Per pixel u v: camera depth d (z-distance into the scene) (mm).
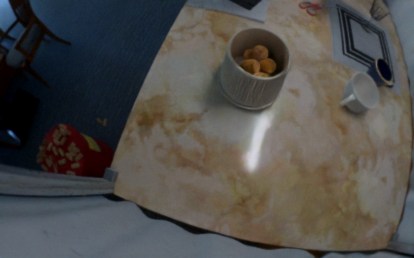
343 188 464
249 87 433
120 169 507
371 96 479
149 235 324
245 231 454
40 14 2024
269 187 481
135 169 506
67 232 190
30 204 211
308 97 539
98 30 1783
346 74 555
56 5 2026
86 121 1525
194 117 536
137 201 484
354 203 448
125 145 523
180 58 585
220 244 379
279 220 456
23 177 188
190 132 526
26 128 1493
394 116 508
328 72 558
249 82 414
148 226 387
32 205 213
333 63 567
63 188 293
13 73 1579
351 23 617
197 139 521
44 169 952
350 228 427
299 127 518
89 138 1203
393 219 408
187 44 597
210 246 355
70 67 1683
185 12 635
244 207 471
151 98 555
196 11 634
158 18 1768
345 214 442
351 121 514
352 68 560
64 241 170
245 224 459
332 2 649
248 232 452
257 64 456
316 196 465
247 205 472
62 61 1714
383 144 486
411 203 378
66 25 1864
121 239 269
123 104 1547
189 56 585
